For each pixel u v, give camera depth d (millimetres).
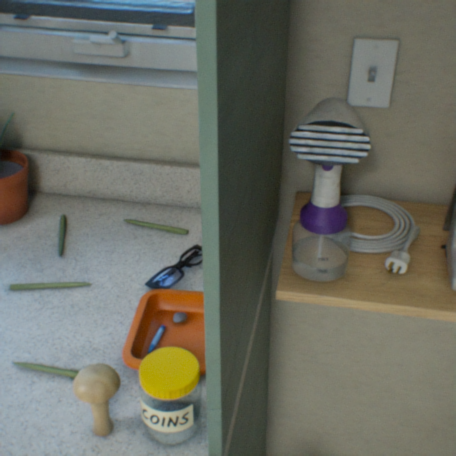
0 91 1325
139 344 1041
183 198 1358
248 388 1207
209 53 587
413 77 1159
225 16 606
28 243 1273
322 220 1043
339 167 1012
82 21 1292
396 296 1065
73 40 1290
